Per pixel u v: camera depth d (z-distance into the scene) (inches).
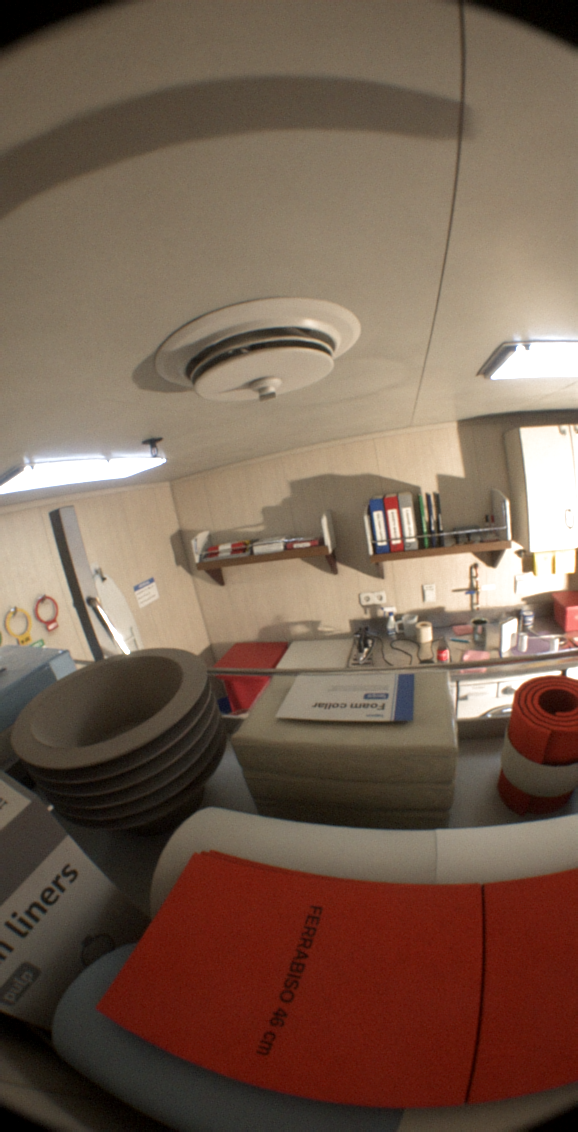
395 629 84.86
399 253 10.44
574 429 51.82
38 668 16.37
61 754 8.65
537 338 19.49
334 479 82.57
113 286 9.56
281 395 32.87
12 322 8.84
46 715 11.83
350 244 9.81
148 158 4.07
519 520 66.65
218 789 14.03
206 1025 2.24
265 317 15.00
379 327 18.73
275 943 3.87
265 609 99.35
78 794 8.38
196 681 12.40
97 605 17.89
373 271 11.98
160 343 15.90
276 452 84.59
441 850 5.63
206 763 11.15
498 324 17.72
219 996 2.83
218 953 3.69
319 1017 2.38
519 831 5.53
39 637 54.32
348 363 25.68
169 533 95.45
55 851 5.09
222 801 13.27
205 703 11.91
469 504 74.25
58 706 12.78
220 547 90.09
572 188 4.03
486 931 3.18
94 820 9.14
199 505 95.96
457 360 26.35
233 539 95.83
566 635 63.57
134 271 9.10
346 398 38.60
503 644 65.35
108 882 6.02
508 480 69.54
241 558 86.09
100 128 2.50
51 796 8.84
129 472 56.15
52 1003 2.61
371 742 9.44
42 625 55.31
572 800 8.61
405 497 67.88
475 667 13.64
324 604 93.26
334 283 12.95
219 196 6.32
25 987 2.42
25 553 53.04
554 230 6.77
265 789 11.07
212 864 5.73
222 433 46.62
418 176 5.64
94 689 14.60
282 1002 2.71
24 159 2.36
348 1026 2.15
